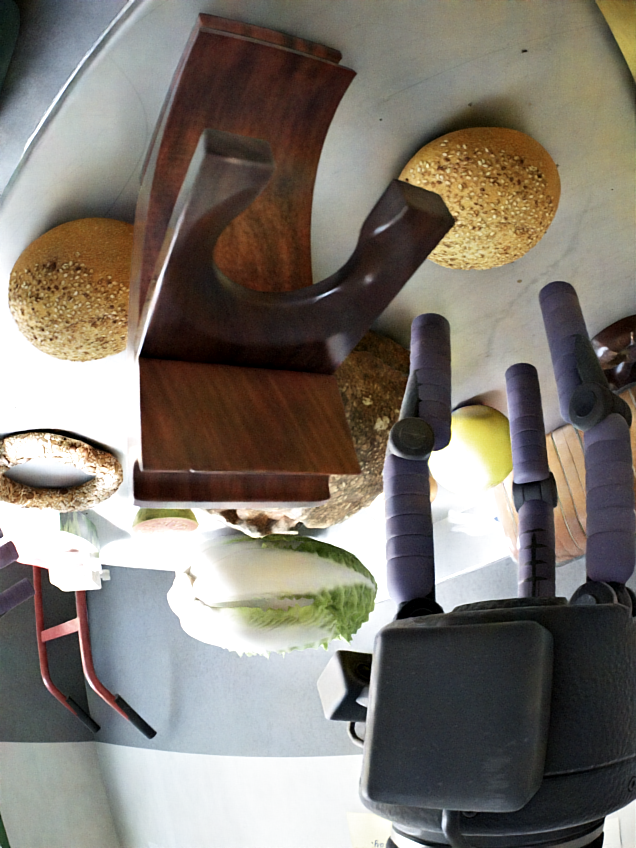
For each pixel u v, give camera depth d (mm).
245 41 115
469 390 383
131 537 538
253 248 143
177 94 123
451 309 290
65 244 172
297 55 122
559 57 146
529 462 178
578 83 158
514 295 287
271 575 511
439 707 80
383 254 103
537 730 71
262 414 119
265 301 115
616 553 108
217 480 122
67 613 1453
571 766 80
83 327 192
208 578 486
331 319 118
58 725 1229
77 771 1183
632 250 260
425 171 177
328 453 121
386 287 110
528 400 189
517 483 183
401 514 146
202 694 991
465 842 77
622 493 114
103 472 353
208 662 998
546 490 176
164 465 102
